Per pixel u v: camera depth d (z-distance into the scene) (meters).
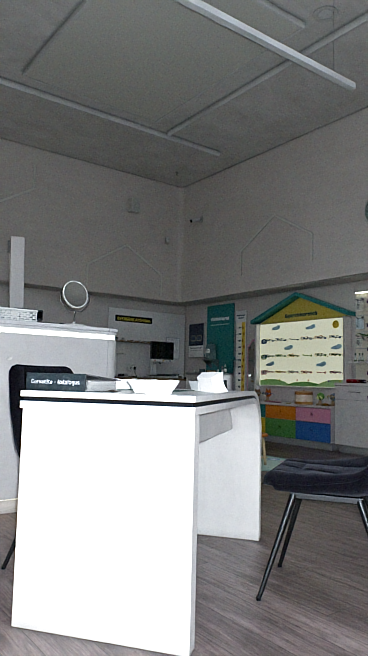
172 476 1.679
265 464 5.304
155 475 1.695
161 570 1.660
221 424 2.638
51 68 5.740
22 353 3.280
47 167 7.979
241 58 5.475
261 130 7.165
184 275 9.173
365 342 6.707
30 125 7.191
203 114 6.654
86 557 1.732
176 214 9.298
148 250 8.920
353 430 6.276
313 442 6.795
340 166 6.743
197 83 5.959
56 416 1.809
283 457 5.885
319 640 1.738
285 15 4.837
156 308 9.387
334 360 7.019
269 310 7.861
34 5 4.853
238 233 8.163
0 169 7.570
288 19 4.860
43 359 3.354
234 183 8.325
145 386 1.804
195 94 6.190
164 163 8.350
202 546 2.684
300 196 7.232
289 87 6.099
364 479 1.929
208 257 8.694
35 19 5.043
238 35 5.111
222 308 8.913
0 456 3.166
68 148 7.889
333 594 2.119
